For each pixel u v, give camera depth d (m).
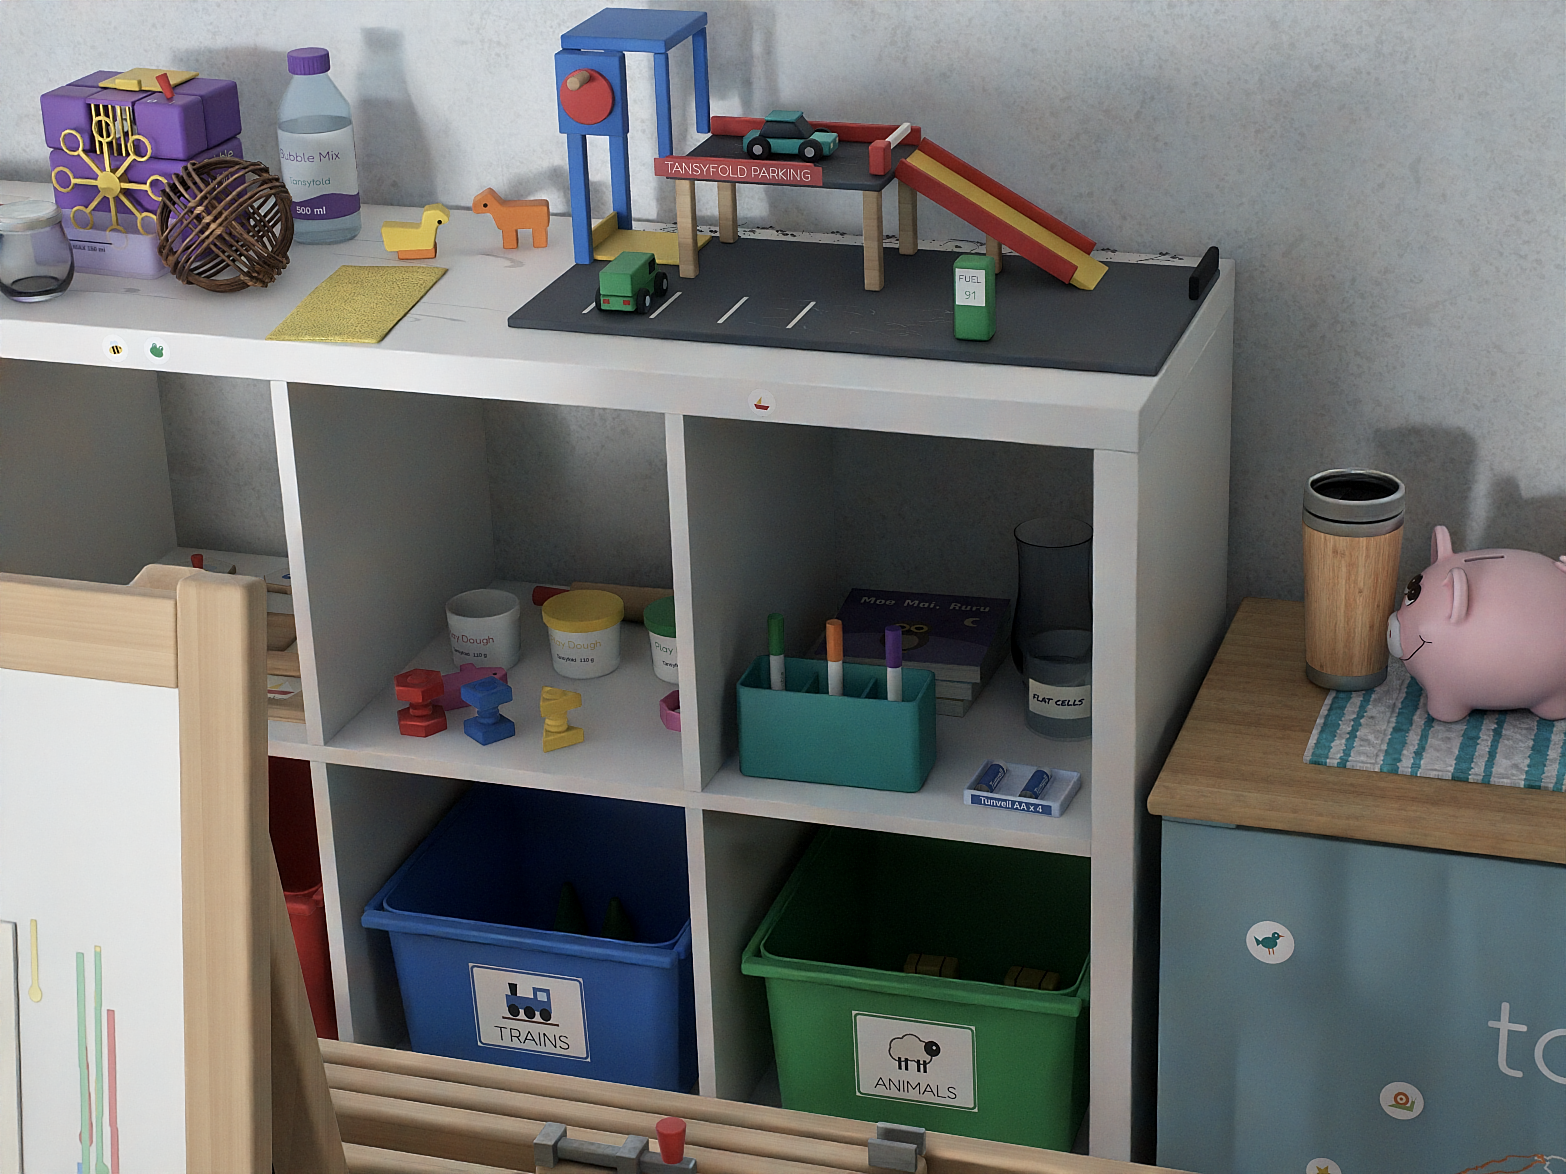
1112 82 2.692
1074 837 2.532
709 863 2.667
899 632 2.588
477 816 3.006
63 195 2.816
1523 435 2.699
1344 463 2.761
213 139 2.786
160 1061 1.392
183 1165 1.400
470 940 2.764
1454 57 2.591
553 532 3.047
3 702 1.380
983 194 2.662
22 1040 1.414
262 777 1.355
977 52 2.720
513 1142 1.788
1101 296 2.591
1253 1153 2.574
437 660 2.894
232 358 2.604
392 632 2.848
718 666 2.639
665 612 2.826
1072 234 2.661
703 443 2.547
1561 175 2.601
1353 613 2.568
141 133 2.758
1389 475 2.579
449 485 2.938
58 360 2.661
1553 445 2.694
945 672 2.740
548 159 2.891
